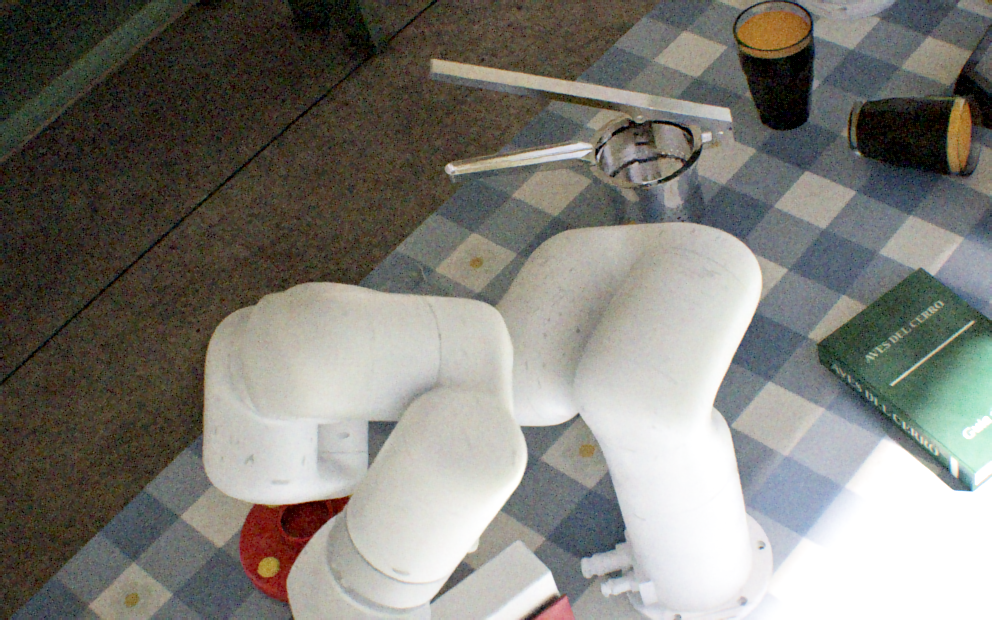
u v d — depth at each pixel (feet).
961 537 4.209
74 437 8.613
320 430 4.084
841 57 5.578
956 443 4.311
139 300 9.219
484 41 10.083
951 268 4.834
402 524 2.935
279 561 4.568
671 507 3.850
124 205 9.825
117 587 4.742
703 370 3.593
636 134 4.992
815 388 4.655
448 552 2.988
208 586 4.672
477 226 5.420
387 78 10.054
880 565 4.213
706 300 3.648
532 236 5.330
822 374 4.683
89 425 8.648
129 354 8.942
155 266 9.382
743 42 5.200
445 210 5.507
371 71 10.139
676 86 5.666
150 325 9.059
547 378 3.790
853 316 4.799
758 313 4.892
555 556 4.476
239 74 10.446
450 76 4.749
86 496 8.310
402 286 5.312
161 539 4.829
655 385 3.527
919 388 4.463
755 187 5.249
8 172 10.345
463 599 3.961
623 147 5.220
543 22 10.079
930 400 4.426
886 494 4.357
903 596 4.134
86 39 8.569
